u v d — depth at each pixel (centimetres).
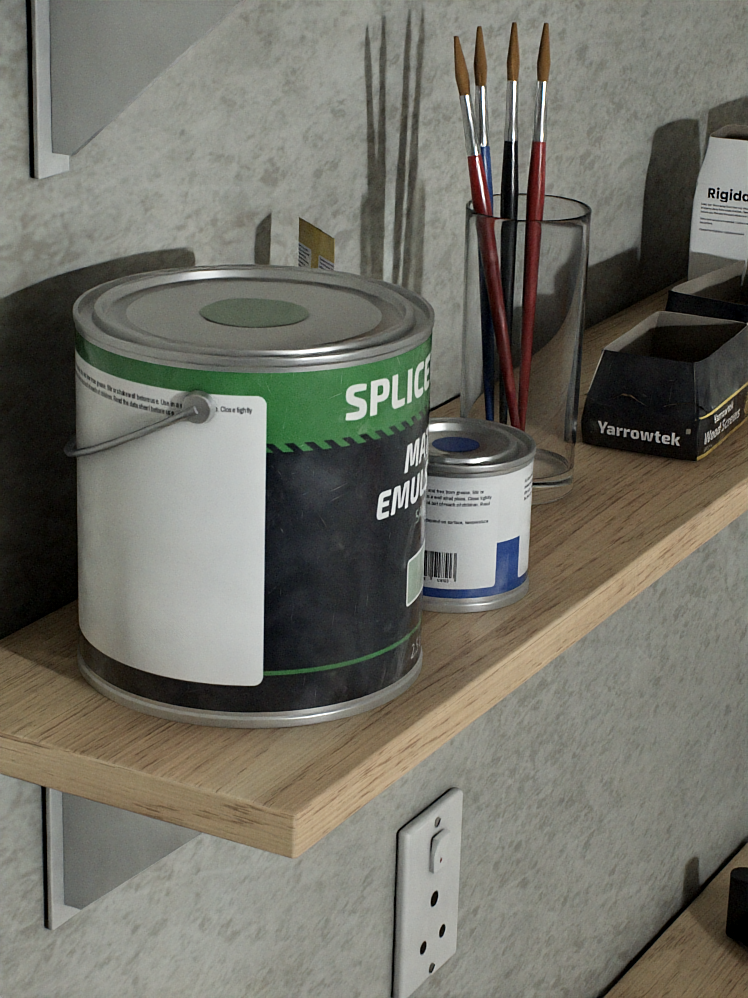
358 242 132.5
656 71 164.1
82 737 100.2
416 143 136.3
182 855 128.2
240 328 101.0
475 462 112.5
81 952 121.2
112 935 123.5
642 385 135.7
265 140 122.3
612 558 121.2
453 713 105.3
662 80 165.3
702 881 204.6
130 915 124.7
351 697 102.7
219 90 117.7
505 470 112.4
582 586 117.5
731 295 157.4
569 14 150.6
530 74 147.3
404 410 100.6
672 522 126.3
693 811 199.2
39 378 109.2
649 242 168.6
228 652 100.4
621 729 181.3
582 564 120.3
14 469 108.9
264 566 99.2
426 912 154.5
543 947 175.7
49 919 117.4
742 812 210.6
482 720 158.8
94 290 105.5
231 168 120.0
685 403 134.7
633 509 128.0
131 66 102.7
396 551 102.4
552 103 150.8
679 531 125.5
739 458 136.4
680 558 126.3
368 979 150.9
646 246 168.3
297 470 98.1
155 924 127.1
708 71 172.3
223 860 132.1
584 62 153.8
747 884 192.7
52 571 112.9
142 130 112.7
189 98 115.6
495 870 165.3
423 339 101.2
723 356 137.8
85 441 101.9
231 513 98.4
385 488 100.8
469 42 139.6
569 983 181.6
